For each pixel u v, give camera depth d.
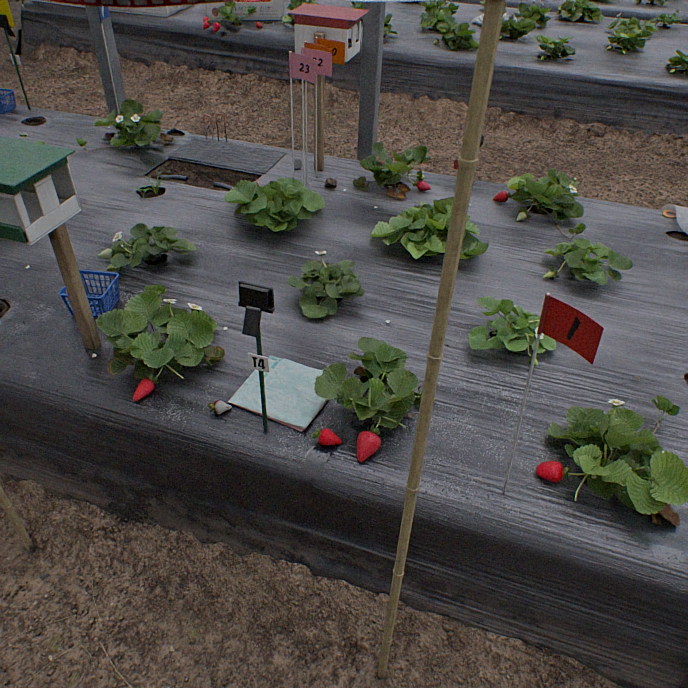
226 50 3.539
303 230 1.751
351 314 1.455
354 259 1.638
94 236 1.689
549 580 1.034
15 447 1.300
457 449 1.138
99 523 1.271
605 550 0.995
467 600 1.095
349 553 1.136
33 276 1.531
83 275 1.449
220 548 1.212
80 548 1.261
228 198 1.701
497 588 1.068
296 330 1.398
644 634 1.011
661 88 2.981
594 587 1.010
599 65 3.126
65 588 1.217
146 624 1.164
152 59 3.686
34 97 3.359
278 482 1.126
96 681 1.086
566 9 3.846
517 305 1.499
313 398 1.218
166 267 1.586
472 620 1.099
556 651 1.069
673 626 0.994
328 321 1.430
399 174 1.941
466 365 1.324
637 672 1.040
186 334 1.251
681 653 1.001
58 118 2.355
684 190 2.688
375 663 1.116
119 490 1.250
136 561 1.235
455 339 1.389
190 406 1.202
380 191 1.957
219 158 2.104
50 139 2.196
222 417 1.182
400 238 1.686
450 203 1.741
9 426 1.293
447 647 1.104
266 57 3.487
